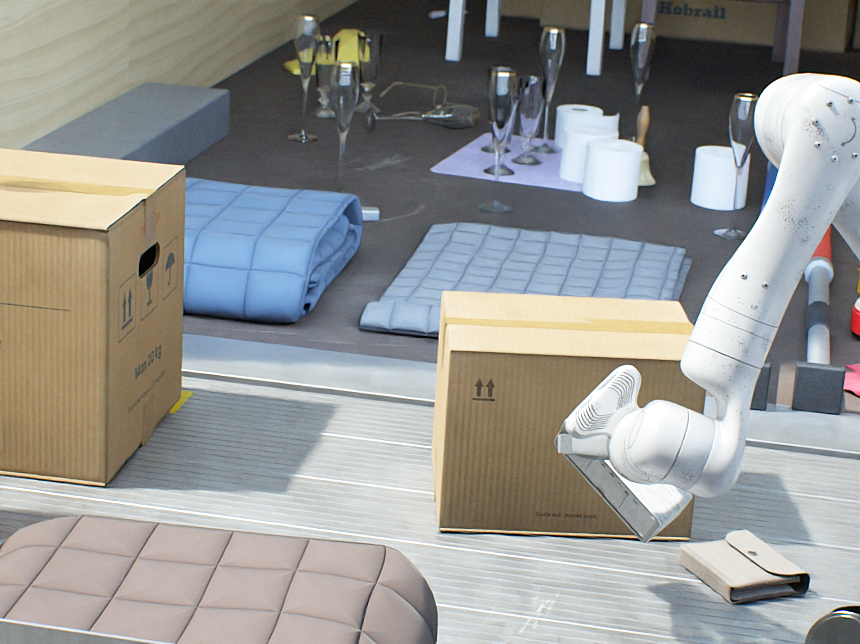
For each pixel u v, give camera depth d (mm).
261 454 2543
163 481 2442
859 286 3372
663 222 3807
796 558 2332
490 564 2263
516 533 2344
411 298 3164
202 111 4098
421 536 2329
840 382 2798
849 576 2289
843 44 5835
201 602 1870
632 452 1770
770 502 2493
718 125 4724
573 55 5536
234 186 3395
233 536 2018
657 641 2102
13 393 2391
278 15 5353
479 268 3358
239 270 3049
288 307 3025
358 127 4464
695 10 5889
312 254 3069
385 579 1943
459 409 2294
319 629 1824
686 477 1760
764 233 1734
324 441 2600
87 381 2371
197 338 2974
